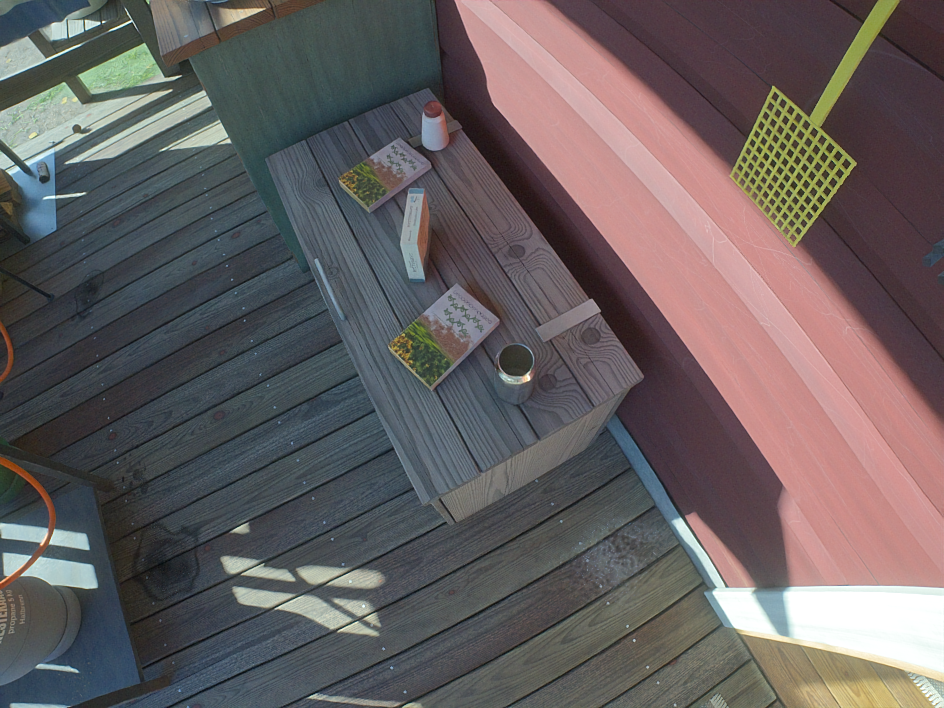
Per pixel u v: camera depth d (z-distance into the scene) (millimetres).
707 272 740
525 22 858
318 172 1157
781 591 864
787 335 646
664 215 777
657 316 964
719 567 1129
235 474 1424
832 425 610
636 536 1318
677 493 1189
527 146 1149
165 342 1621
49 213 1921
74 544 1239
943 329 411
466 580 1287
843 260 510
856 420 582
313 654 1204
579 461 1417
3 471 1310
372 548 1330
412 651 1208
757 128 457
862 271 496
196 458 1448
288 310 1657
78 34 2001
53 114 2238
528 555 1311
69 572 1205
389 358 949
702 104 611
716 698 1114
